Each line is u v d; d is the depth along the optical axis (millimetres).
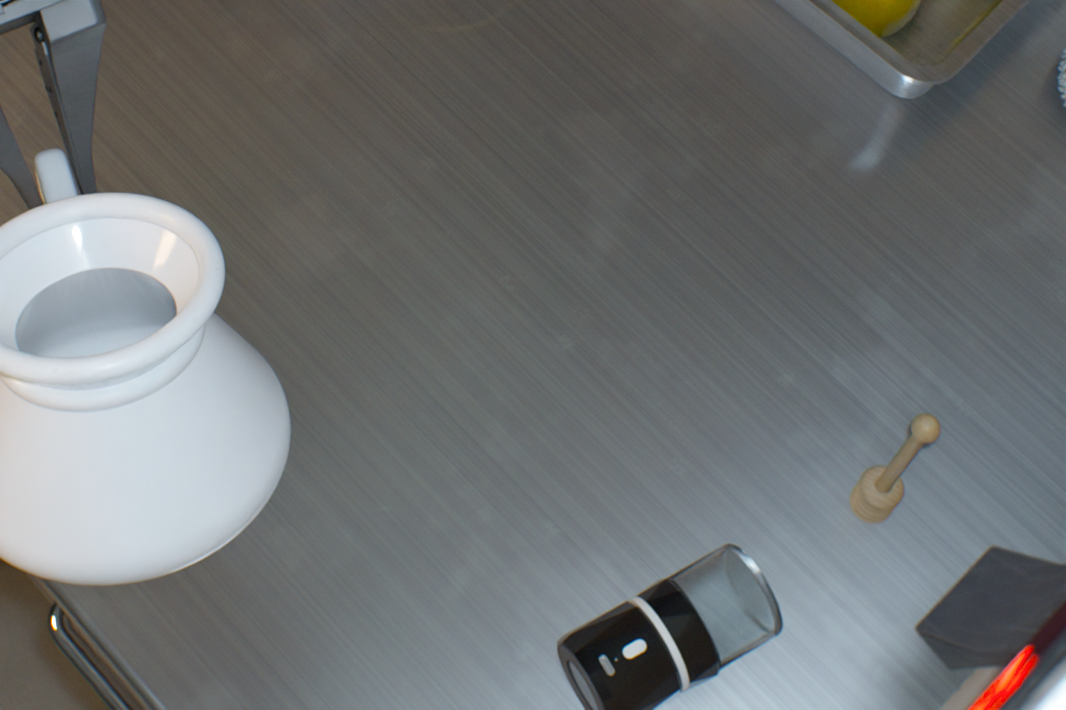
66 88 711
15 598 1789
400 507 930
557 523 928
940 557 923
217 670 893
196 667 894
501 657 898
